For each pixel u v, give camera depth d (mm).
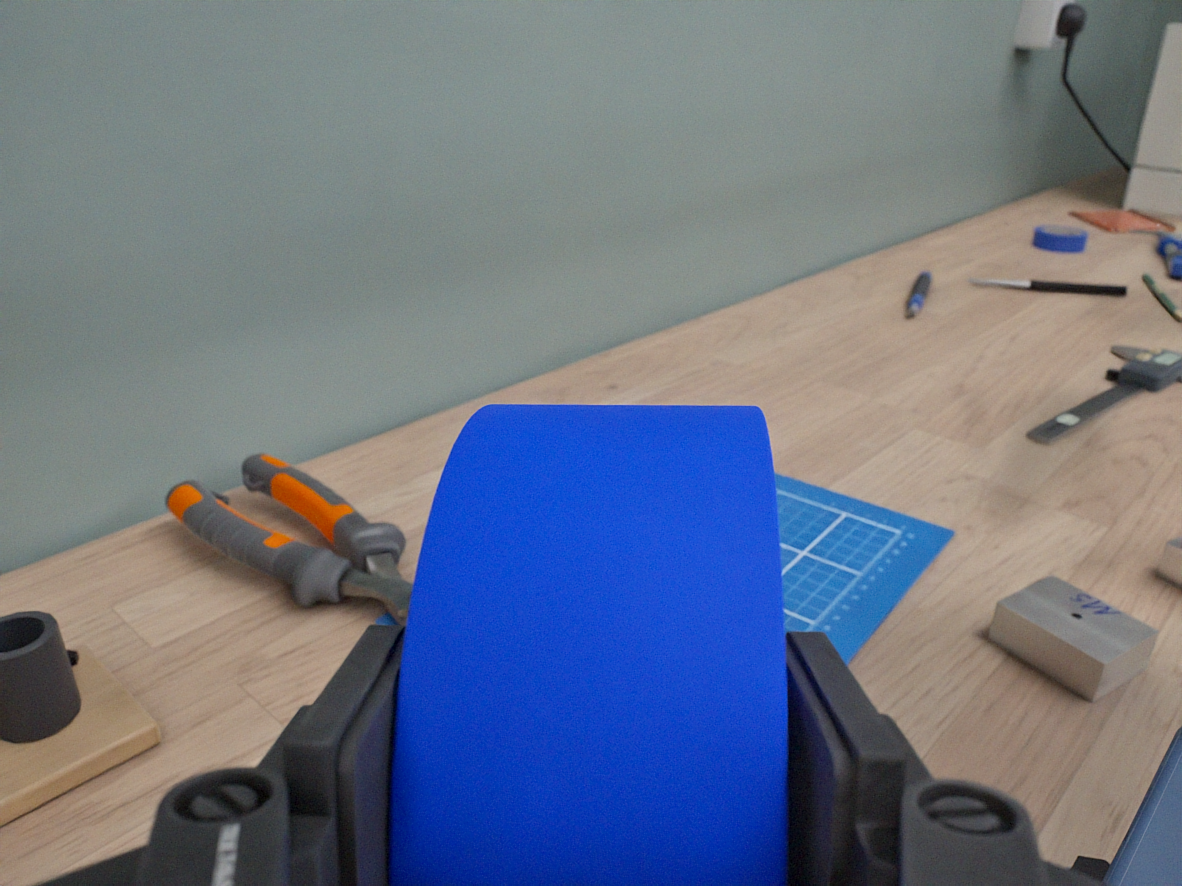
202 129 462
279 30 476
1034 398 656
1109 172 1572
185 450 509
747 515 124
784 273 924
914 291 861
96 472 475
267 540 433
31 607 420
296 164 506
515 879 110
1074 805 321
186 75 449
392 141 546
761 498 126
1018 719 360
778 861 107
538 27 601
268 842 83
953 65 1065
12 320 424
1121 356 737
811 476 545
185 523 457
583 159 668
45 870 293
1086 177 1520
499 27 578
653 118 710
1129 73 1582
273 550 428
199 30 446
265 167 493
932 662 392
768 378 686
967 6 1046
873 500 519
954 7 1023
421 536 480
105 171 435
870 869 91
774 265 906
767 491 127
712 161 781
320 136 511
